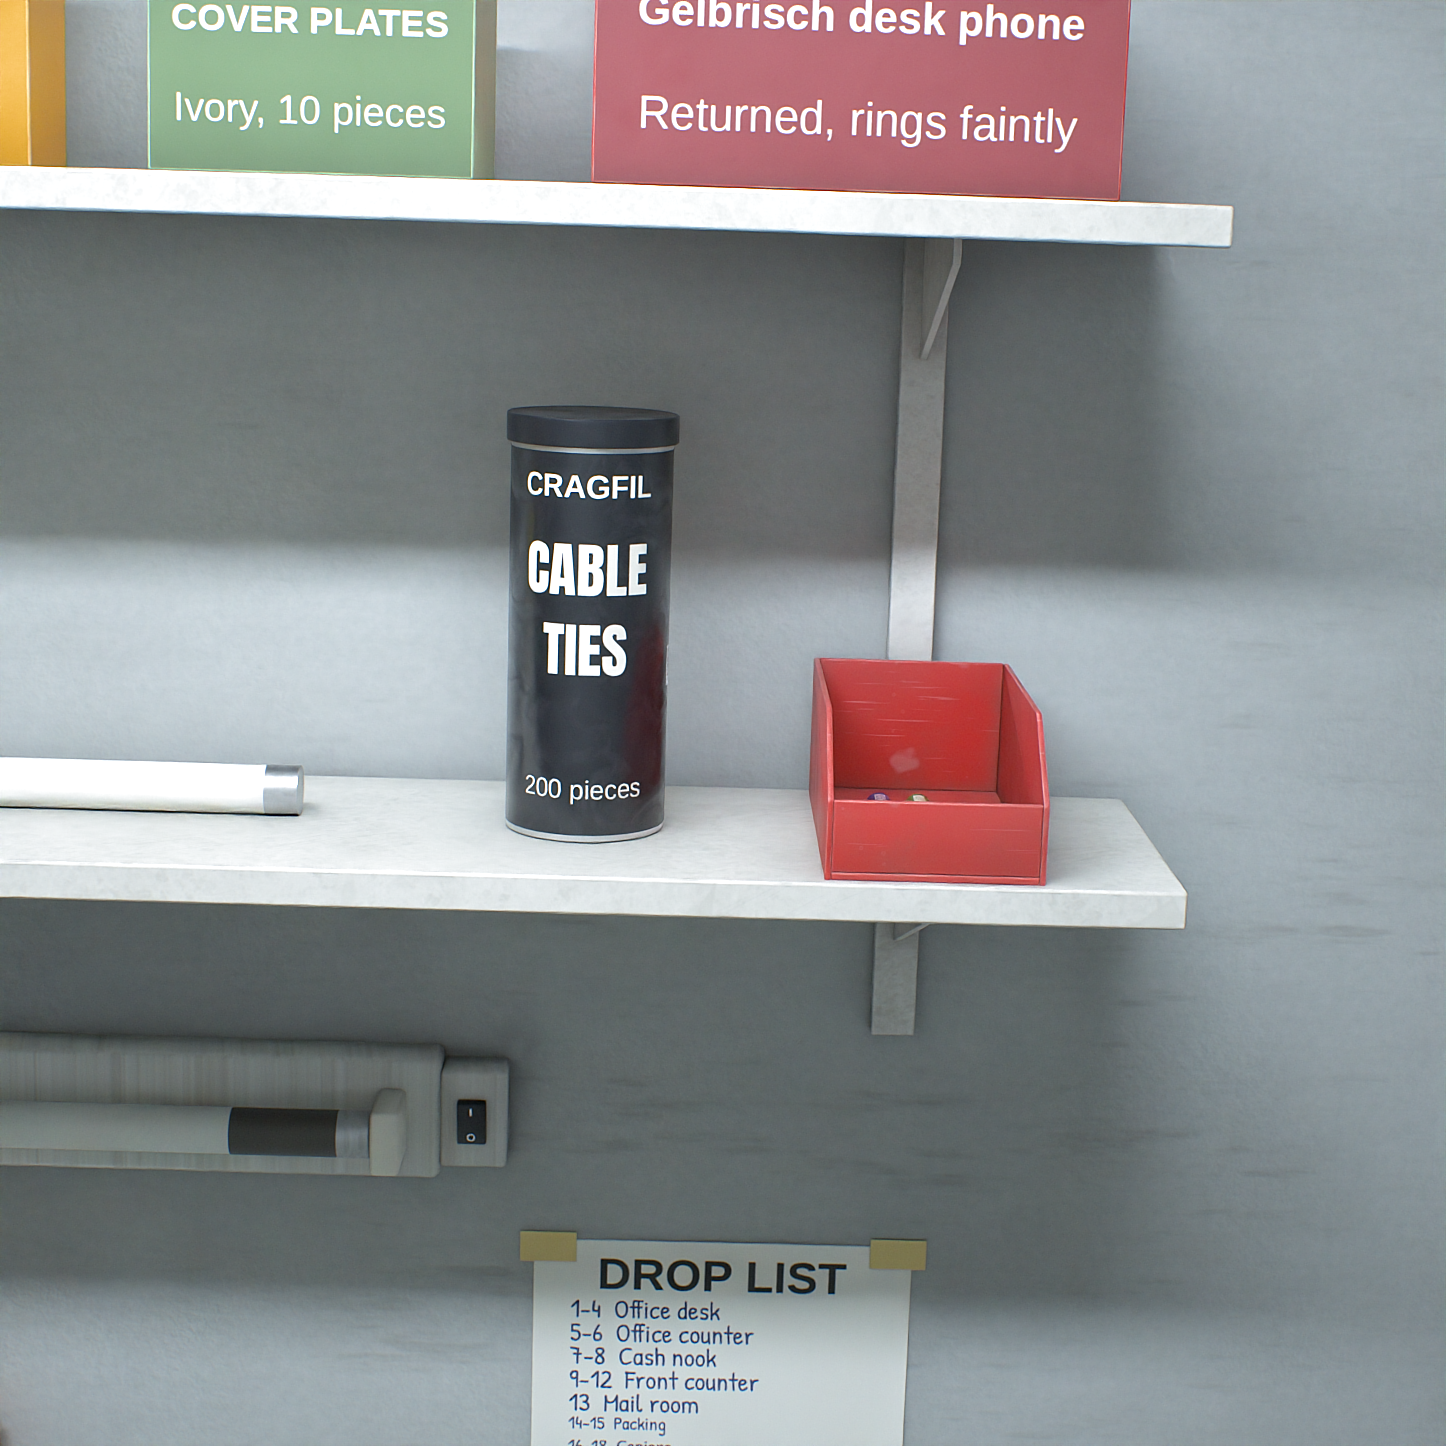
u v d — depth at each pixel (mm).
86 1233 1466
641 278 1368
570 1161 1463
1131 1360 1493
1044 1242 1478
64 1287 1472
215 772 1301
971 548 1399
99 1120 1384
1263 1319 1490
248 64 1173
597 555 1245
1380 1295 1489
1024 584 1404
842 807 1213
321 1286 1475
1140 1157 1469
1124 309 1376
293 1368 1484
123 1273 1471
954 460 1390
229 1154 1426
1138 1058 1457
